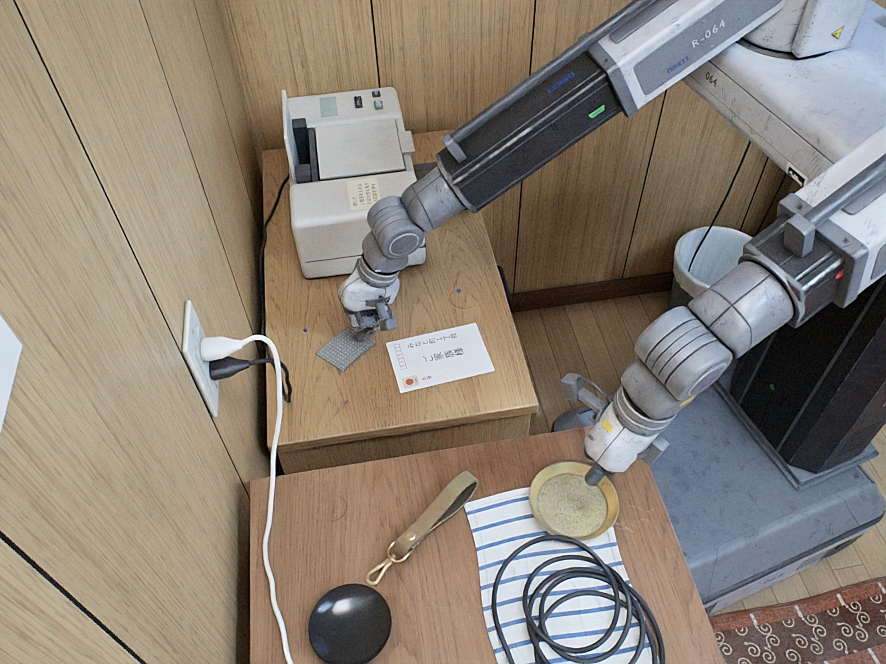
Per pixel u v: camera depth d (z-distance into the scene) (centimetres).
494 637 80.7
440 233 140.5
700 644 80.2
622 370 200.7
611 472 75.8
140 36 78.8
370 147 134.6
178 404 73.5
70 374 49.0
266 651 80.1
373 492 92.1
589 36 89.8
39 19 52.2
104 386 54.7
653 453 75.3
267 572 85.2
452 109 160.5
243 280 121.8
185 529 69.9
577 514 89.6
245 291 122.2
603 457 74.8
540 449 95.8
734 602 154.0
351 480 93.2
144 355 65.0
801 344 135.0
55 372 46.8
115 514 53.3
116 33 70.2
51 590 42.3
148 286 69.0
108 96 65.2
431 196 97.8
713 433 157.0
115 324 58.8
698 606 82.8
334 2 138.5
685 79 105.4
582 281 211.0
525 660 79.2
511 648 79.9
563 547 87.2
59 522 44.5
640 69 90.9
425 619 82.1
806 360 135.0
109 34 68.0
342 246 127.1
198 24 113.8
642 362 70.0
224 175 117.9
